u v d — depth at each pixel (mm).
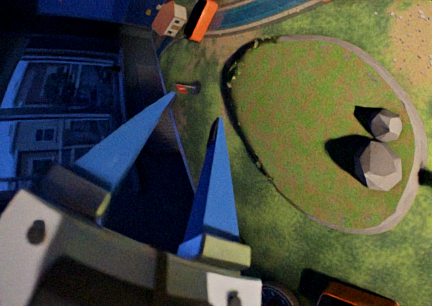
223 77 381
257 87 257
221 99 390
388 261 146
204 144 448
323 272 217
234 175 369
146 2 1338
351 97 158
